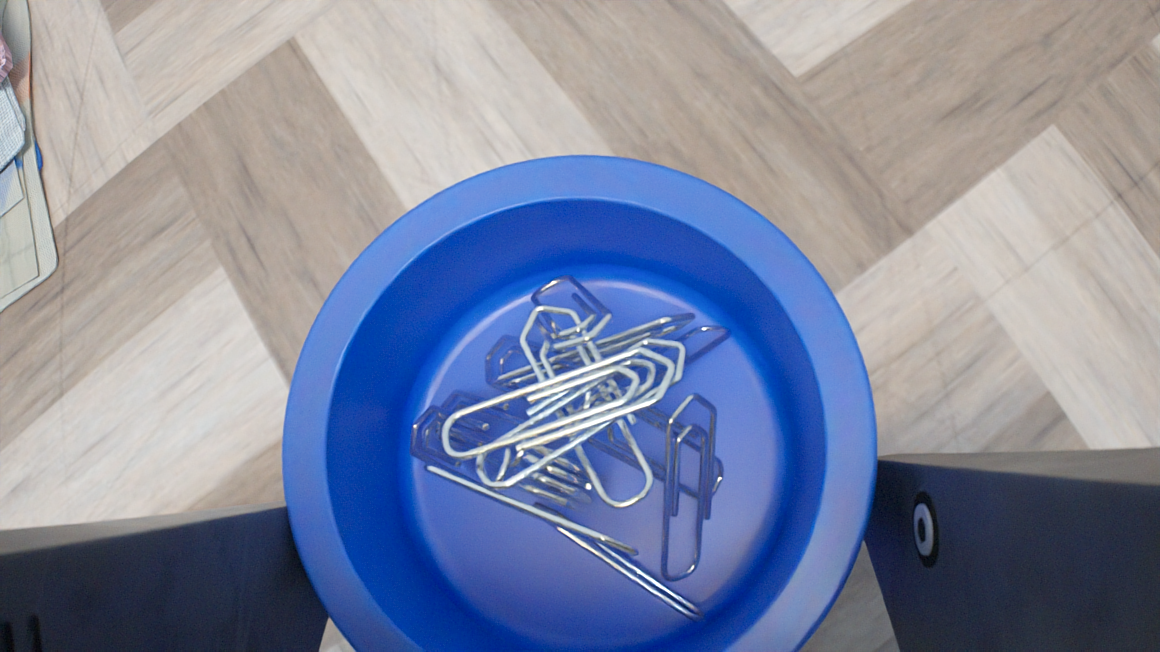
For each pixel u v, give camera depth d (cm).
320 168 17.6
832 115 16.5
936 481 8.0
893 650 13.9
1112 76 15.9
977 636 6.9
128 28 19.4
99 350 17.3
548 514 9.2
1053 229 15.3
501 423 12.7
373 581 10.0
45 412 17.1
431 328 12.3
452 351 13.0
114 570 6.2
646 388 9.7
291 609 9.7
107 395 17.0
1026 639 5.8
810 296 9.8
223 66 18.6
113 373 17.1
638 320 12.8
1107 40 16.1
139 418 16.8
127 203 18.1
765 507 11.9
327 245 17.1
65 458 16.8
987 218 15.6
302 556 9.8
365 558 10.2
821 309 9.8
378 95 17.8
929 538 8.1
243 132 18.1
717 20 17.3
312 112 18.0
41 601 5.2
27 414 17.2
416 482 12.6
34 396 17.3
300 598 10.0
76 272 17.9
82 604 5.7
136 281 17.6
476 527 12.3
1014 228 15.4
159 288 17.4
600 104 17.1
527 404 12.7
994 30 16.5
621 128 16.9
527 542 12.2
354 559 9.9
